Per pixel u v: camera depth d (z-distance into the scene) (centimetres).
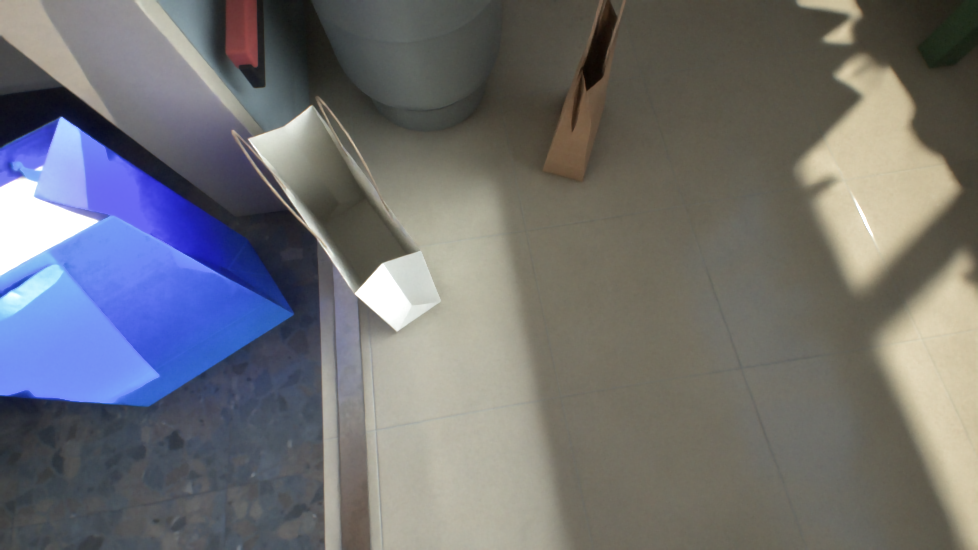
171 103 52.9
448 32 62.0
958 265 76.7
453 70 68.8
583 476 65.8
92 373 55.2
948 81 89.0
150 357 59.6
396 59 64.5
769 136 85.0
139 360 58.7
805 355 71.7
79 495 65.0
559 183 81.7
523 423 68.1
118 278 46.5
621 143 84.5
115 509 64.4
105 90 49.9
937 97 87.8
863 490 65.6
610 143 84.5
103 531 63.6
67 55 45.2
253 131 60.4
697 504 64.8
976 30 82.7
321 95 87.7
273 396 69.3
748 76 89.4
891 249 77.6
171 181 81.3
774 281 75.7
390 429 67.8
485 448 66.9
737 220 79.4
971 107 87.1
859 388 70.2
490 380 70.1
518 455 66.7
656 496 65.1
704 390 69.9
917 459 67.0
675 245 77.8
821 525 64.1
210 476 65.8
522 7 95.2
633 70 90.0
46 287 41.7
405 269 54.2
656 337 72.5
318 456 66.6
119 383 60.1
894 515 64.6
